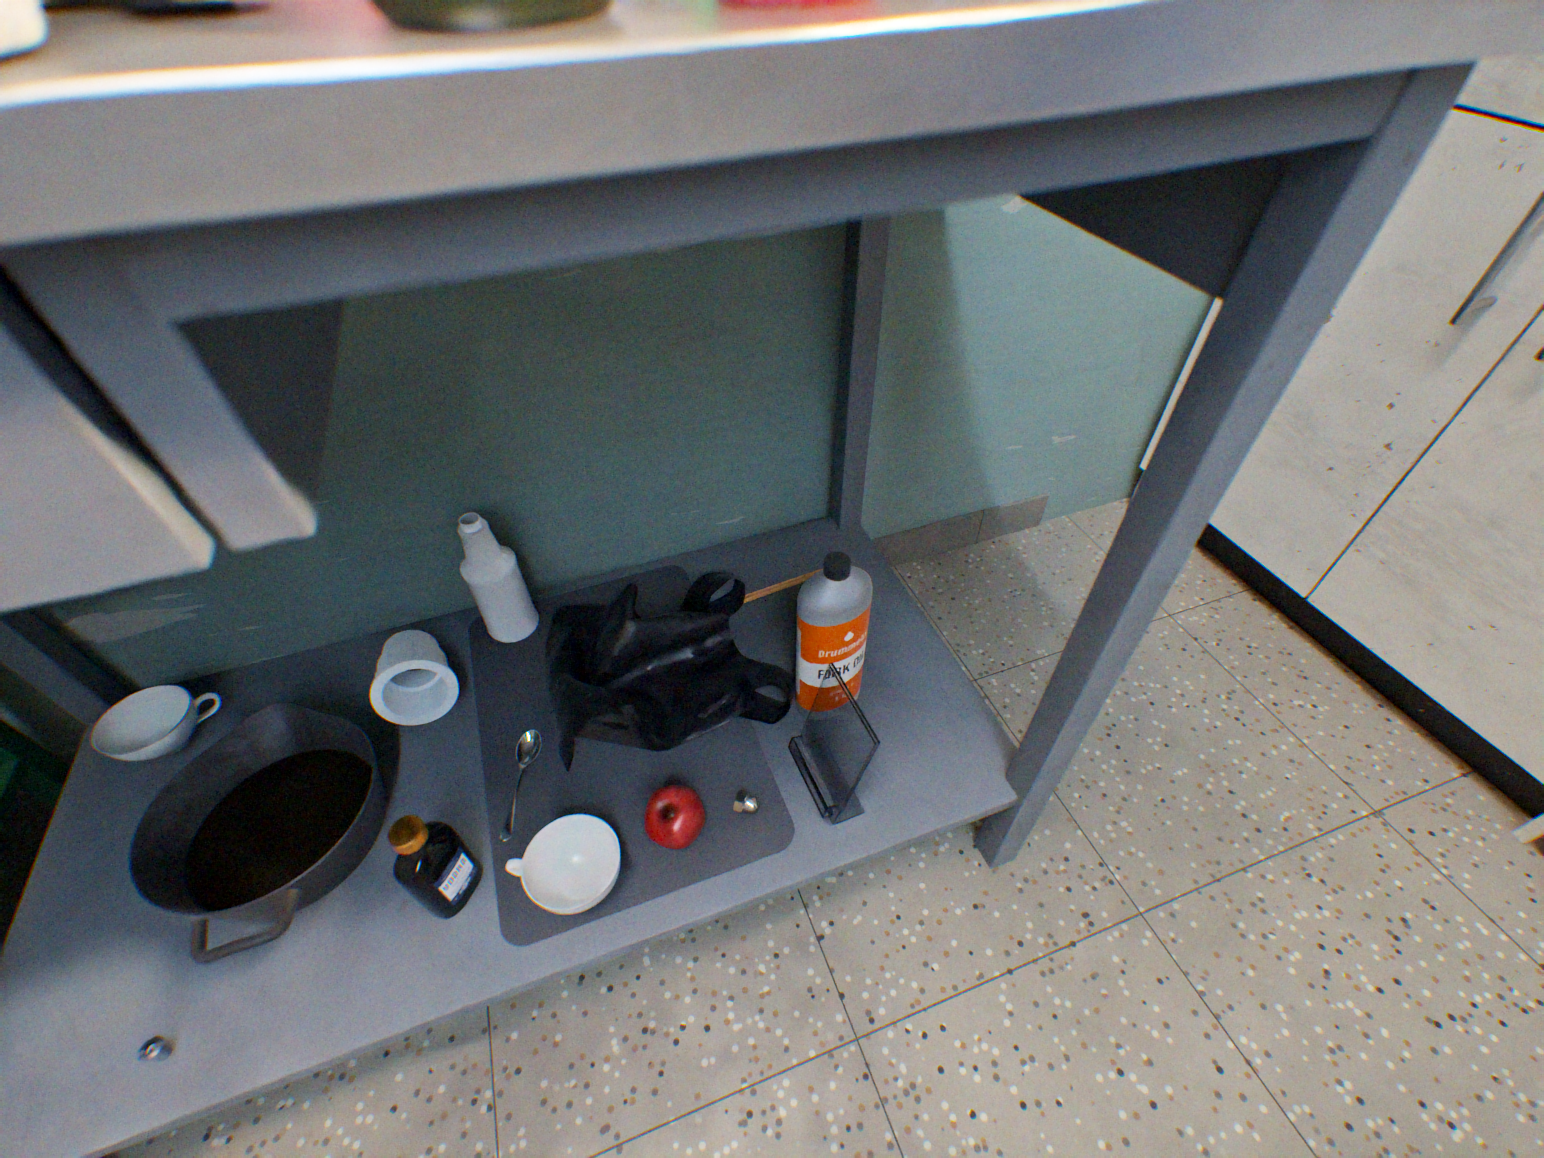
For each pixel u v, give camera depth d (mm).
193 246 200
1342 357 962
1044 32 219
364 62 172
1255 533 1153
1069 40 223
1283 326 383
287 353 308
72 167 166
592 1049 788
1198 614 1225
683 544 1111
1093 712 671
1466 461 864
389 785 820
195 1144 739
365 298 723
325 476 836
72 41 198
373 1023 650
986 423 1160
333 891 735
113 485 232
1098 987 823
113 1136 598
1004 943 858
